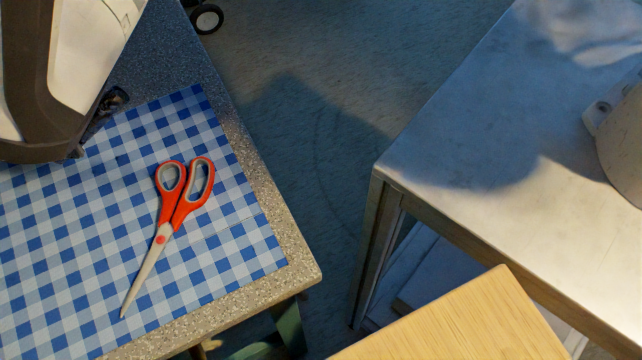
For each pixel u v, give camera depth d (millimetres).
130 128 659
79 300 553
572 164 499
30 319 544
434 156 504
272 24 1738
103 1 328
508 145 510
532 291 476
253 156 638
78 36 313
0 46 234
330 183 1446
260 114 1561
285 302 713
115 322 541
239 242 583
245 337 1247
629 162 466
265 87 1610
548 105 533
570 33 580
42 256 577
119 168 631
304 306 1281
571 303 440
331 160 1482
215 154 639
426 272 1063
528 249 458
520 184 489
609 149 488
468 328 381
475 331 380
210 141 648
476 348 374
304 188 1439
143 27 743
